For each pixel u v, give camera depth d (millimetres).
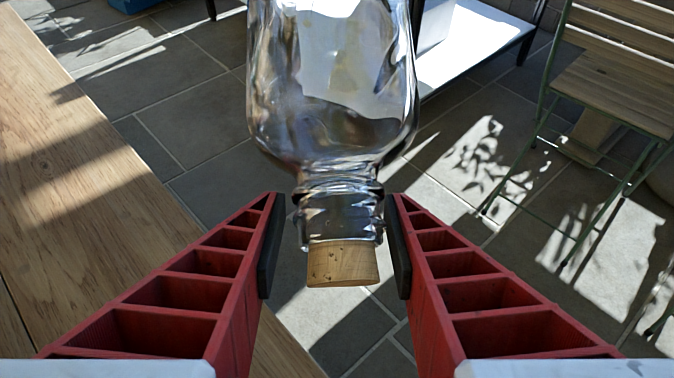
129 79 2125
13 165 574
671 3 1196
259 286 81
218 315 59
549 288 1428
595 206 1665
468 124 1966
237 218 92
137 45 2330
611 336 1325
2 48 756
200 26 2475
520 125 1971
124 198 542
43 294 454
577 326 59
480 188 1712
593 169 1797
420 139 1891
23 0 2631
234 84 2119
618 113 1280
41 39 2346
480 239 1552
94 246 494
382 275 1445
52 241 497
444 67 1848
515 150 1861
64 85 690
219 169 1744
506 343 64
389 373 1238
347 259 82
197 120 1937
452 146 1867
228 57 2271
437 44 1969
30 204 532
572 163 1817
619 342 1316
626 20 2197
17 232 504
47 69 718
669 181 1678
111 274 471
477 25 2092
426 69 1835
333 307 1365
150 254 489
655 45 1045
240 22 2515
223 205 1624
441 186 1717
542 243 1545
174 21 2503
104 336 60
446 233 88
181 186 1680
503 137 1914
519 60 2274
